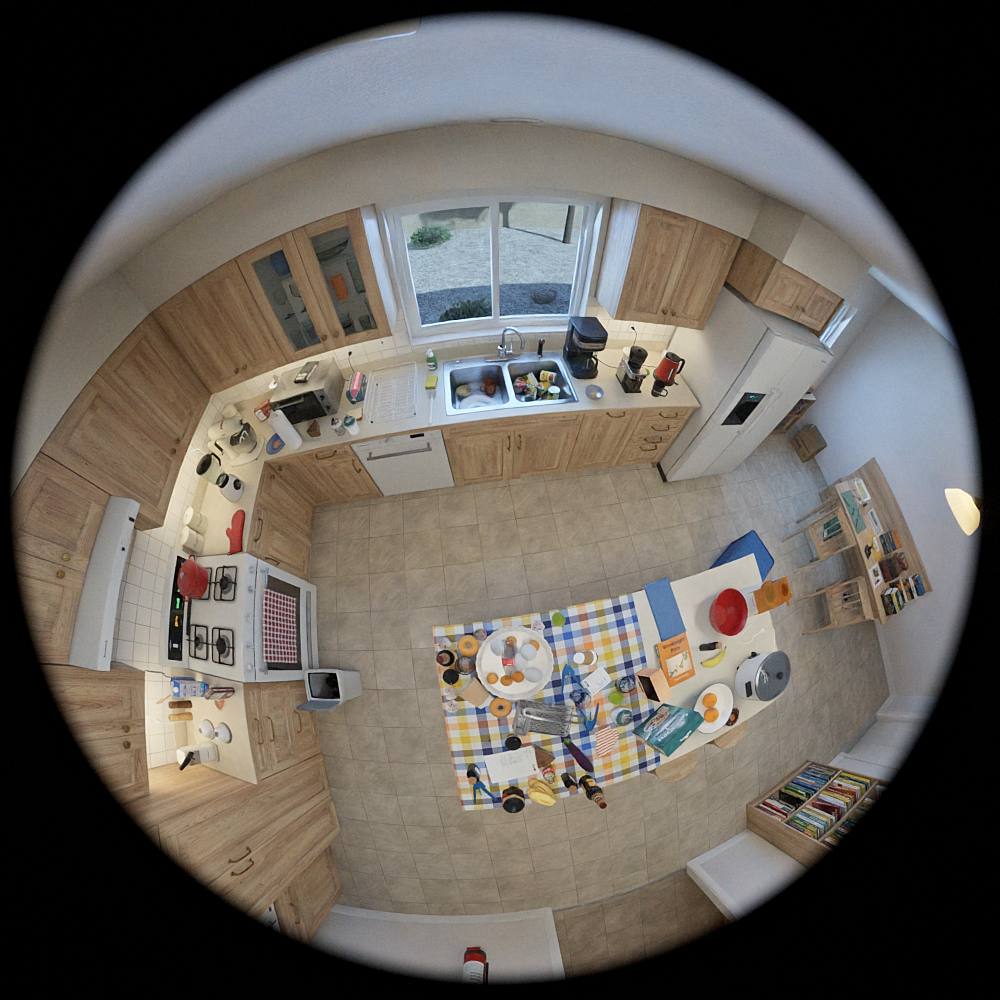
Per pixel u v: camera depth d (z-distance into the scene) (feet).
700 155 1.461
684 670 3.572
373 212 3.203
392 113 0.973
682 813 4.032
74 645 1.073
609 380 6.339
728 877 2.117
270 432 5.881
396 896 2.992
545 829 4.293
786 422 9.067
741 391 4.761
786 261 2.472
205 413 5.187
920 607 3.493
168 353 3.049
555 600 7.118
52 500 1.109
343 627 6.763
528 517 8.118
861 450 6.389
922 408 3.347
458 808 4.646
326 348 4.687
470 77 0.543
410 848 3.918
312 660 5.773
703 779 4.457
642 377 5.725
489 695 3.516
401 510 8.246
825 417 8.117
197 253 2.066
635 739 3.214
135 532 2.950
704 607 4.074
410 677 6.269
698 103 0.437
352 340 4.702
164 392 3.127
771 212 2.160
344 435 5.710
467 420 5.785
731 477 8.650
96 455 1.785
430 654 6.543
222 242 2.152
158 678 2.620
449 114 1.254
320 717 5.593
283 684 4.668
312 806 3.500
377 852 3.740
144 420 2.714
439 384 6.275
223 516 4.895
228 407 5.681
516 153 2.217
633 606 4.171
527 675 3.617
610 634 4.001
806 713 4.645
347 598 7.115
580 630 4.051
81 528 1.510
